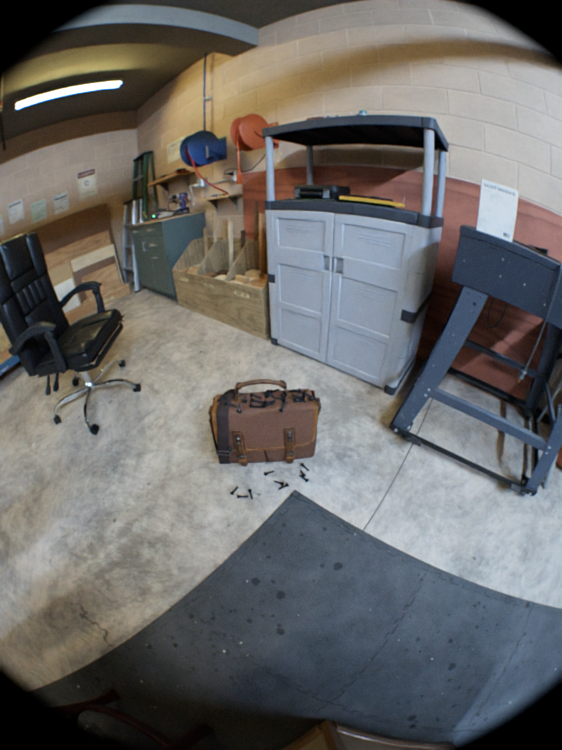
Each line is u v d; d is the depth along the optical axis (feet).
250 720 0.792
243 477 3.462
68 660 0.790
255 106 4.370
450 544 2.429
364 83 2.808
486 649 1.057
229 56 3.387
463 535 2.482
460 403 2.982
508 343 3.955
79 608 1.546
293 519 2.938
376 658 1.423
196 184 6.744
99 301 4.334
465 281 2.362
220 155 5.911
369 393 4.763
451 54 1.284
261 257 6.663
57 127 4.120
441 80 1.925
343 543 2.648
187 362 5.639
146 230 7.376
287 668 1.420
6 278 2.329
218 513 3.012
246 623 1.869
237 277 6.184
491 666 0.799
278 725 0.744
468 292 2.402
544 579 1.473
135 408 4.497
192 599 2.043
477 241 2.041
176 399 4.706
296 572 2.386
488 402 4.391
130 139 7.260
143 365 5.594
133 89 4.392
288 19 1.918
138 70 3.207
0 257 2.096
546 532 2.042
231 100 4.515
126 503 2.977
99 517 2.717
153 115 6.203
